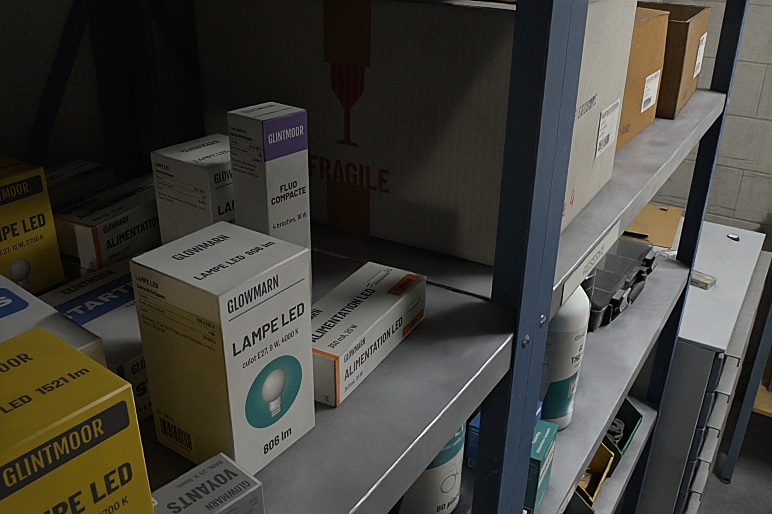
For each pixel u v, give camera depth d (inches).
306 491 14.98
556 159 19.97
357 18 23.85
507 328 21.10
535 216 19.59
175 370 14.75
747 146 104.74
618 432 58.40
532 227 19.59
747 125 103.71
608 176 32.71
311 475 15.42
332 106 25.69
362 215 26.80
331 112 25.80
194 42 30.73
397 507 32.48
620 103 31.46
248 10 26.03
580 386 42.56
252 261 14.32
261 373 14.66
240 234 15.53
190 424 15.17
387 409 17.55
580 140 26.81
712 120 47.74
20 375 10.38
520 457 24.65
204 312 13.42
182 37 29.84
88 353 13.55
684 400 63.19
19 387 10.11
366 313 18.96
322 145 26.54
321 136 26.42
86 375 10.42
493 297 22.45
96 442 10.03
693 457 65.57
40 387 10.12
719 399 68.34
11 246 18.86
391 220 26.22
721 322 63.56
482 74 22.39
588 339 47.38
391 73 23.96
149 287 14.22
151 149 28.80
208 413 14.59
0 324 14.08
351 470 15.58
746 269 73.47
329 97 25.61
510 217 21.11
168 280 13.74
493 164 23.31
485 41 21.96
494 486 25.31
